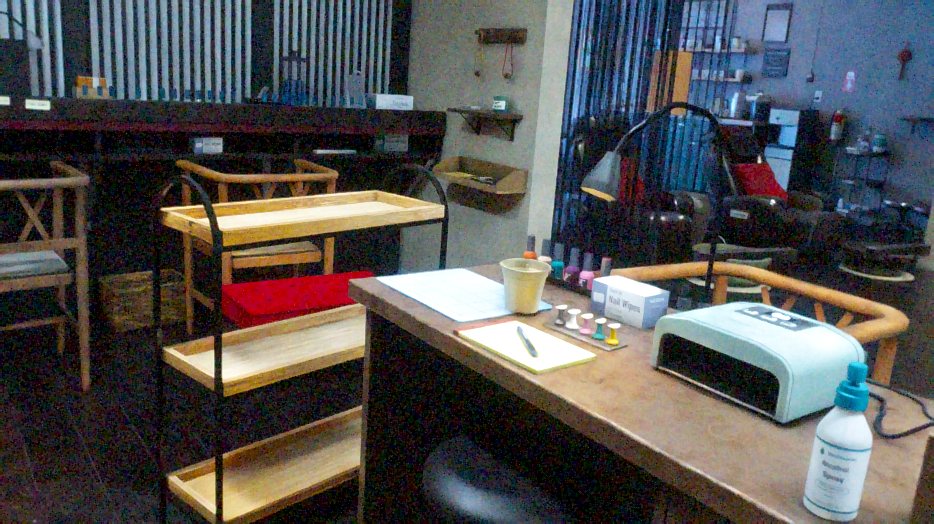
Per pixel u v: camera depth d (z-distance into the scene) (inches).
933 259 223.59
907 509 32.64
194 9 138.55
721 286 77.33
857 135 299.80
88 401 103.93
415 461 67.54
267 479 78.22
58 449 91.08
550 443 57.26
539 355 46.78
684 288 53.21
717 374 45.68
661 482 38.01
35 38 118.20
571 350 48.05
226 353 75.20
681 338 47.17
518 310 55.17
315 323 84.96
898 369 139.22
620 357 48.33
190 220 65.81
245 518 70.42
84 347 105.61
